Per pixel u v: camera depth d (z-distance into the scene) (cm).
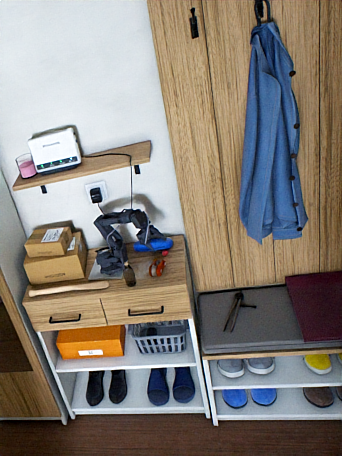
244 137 163.0
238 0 149.9
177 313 185.9
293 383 190.0
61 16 167.1
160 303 185.2
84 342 219.0
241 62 159.6
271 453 196.1
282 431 202.0
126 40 166.3
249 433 206.3
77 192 205.5
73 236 209.0
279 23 150.6
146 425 227.0
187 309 183.6
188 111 172.9
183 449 210.7
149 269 184.7
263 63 144.7
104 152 189.4
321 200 179.2
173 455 210.0
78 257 196.8
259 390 207.7
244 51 157.5
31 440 242.9
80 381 253.3
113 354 219.3
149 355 213.5
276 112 152.8
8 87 186.6
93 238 217.0
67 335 226.5
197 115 172.9
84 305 195.7
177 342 213.5
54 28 169.9
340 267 192.8
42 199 212.0
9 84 185.8
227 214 192.0
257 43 144.6
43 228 220.8
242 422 211.5
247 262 202.1
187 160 183.4
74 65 175.5
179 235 203.2
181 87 168.8
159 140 183.5
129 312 189.2
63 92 182.3
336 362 191.0
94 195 199.2
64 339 224.9
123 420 233.7
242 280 207.8
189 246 204.8
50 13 167.4
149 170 191.5
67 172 185.8
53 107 186.6
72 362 226.5
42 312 204.0
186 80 167.1
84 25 166.9
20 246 216.0
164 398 223.7
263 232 185.9
